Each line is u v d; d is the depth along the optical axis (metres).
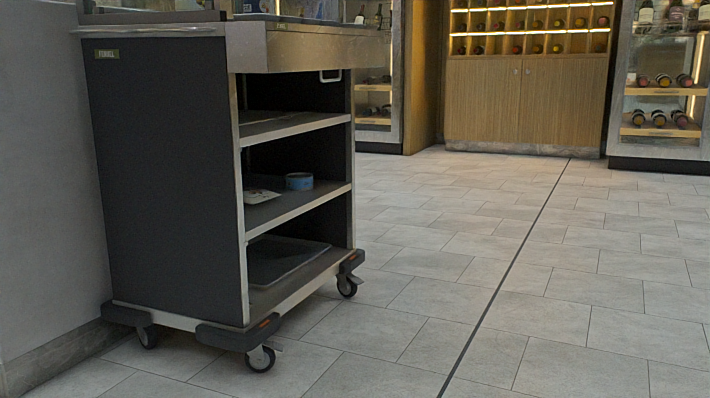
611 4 4.204
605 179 3.671
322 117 1.708
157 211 1.404
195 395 1.380
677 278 2.070
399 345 1.603
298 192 1.736
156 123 1.340
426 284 2.024
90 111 1.422
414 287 1.999
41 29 1.343
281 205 1.587
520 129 4.476
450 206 3.056
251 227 1.386
